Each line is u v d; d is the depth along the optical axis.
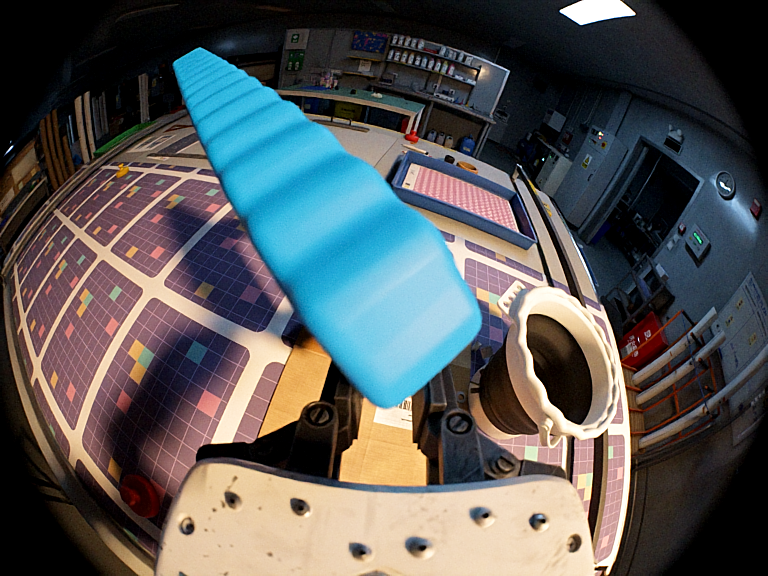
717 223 0.608
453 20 2.935
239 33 4.082
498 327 0.509
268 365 0.361
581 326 0.329
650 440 0.927
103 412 0.197
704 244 0.812
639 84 1.075
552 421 0.203
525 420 0.255
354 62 3.199
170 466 0.211
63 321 0.225
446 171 0.929
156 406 0.257
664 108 0.956
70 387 0.171
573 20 0.849
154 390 0.270
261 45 4.600
